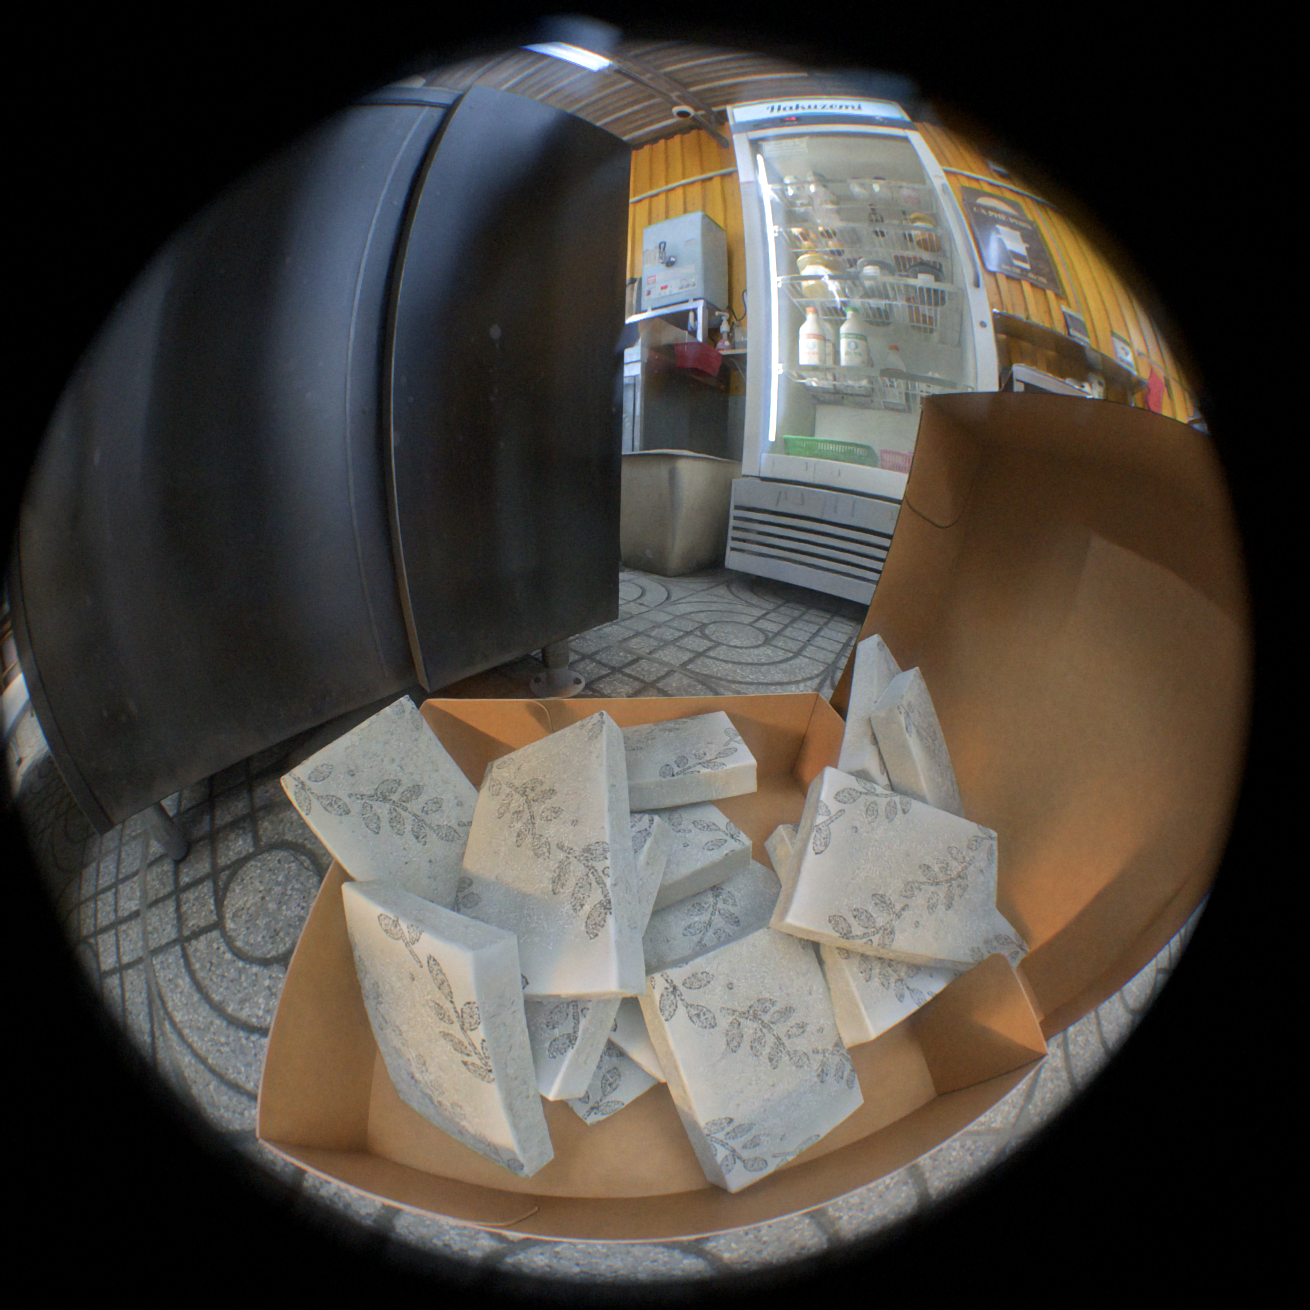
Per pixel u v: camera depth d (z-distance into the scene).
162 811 0.163
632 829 0.179
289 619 0.227
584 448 0.365
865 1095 0.093
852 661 0.323
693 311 1.179
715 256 1.063
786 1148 0.062
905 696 0.215
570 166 0.160
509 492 0.322
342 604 0.261
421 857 0.177
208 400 0.108
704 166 0.810
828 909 0.143
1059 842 0.133
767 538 0.887
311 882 0.222
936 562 0.281
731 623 0.780
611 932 0.117
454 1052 0.082
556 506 0.368
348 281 0.140
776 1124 0.076
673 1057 0.104
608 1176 0.067
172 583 0.136
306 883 0.220
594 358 0.325
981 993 0.091
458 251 0.172
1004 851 0.183
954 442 0.225
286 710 0.241
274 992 0.121
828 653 0.663
